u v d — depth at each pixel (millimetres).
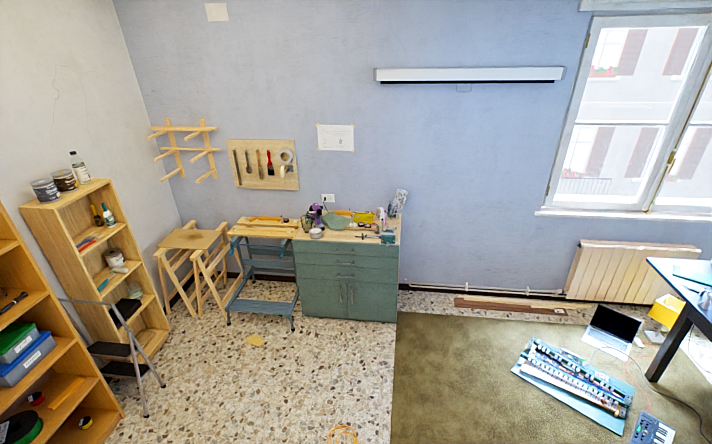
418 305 3360
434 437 2283
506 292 3355
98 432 2286
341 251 2728
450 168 2883
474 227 3119
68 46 2279
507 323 3121
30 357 1865
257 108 2850
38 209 1996
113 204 2441
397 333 3048
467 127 2706
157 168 3147
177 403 2545
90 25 2429
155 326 3030
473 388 2579
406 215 3150
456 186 2953
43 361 1921
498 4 2299
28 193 2076
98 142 2533
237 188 3243
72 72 2314
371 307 3029
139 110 2906
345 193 3122
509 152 2757
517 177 2847
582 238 3034
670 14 2267
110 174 2648
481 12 2333
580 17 2275
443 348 2900
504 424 2347
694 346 2871
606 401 2427
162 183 3221
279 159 2947
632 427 2307
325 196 3153
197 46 2676
